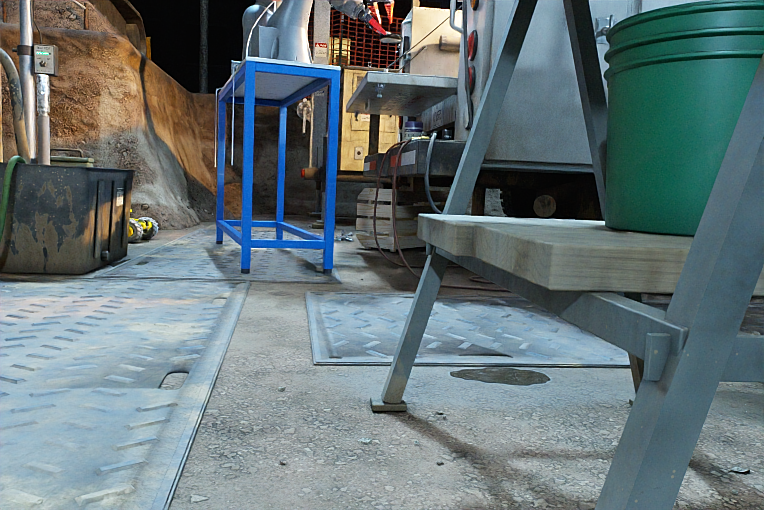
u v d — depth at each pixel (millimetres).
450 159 2421
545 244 540
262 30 2665
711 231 414
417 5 4202
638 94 736
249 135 2578
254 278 2545
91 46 4539
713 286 402
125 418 1035
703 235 421
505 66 1095
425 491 843
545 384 1338
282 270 2807
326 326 1757
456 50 3952
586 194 2717
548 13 2385
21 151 2935
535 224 826
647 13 719
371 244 3898
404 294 2322
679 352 407
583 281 531
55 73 4254
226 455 925
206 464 893
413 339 1128
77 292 2083
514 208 4272
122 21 6508
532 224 823
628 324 468
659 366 417
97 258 2614
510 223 822
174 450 923
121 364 1317
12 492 782
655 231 731
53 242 2425
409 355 1130
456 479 882
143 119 4986
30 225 2406
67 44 4517
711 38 676
